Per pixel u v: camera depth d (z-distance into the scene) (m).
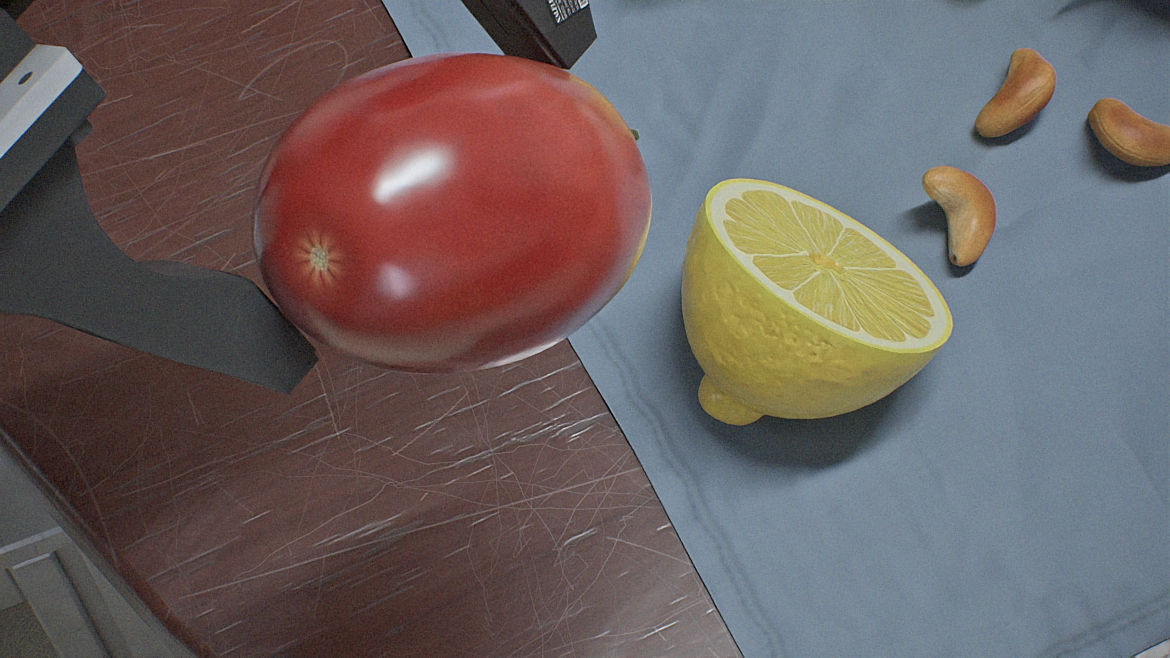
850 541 0.676
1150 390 0.689
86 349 0.701
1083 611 0.668
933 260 0.704
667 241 0.708
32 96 0.458
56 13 0.739
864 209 0.710
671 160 0.717
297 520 0.682
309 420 0.692
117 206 0.716
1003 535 0.676
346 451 0.688
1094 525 0.676
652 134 0.720
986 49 0.728
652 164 0.717
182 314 0.490
